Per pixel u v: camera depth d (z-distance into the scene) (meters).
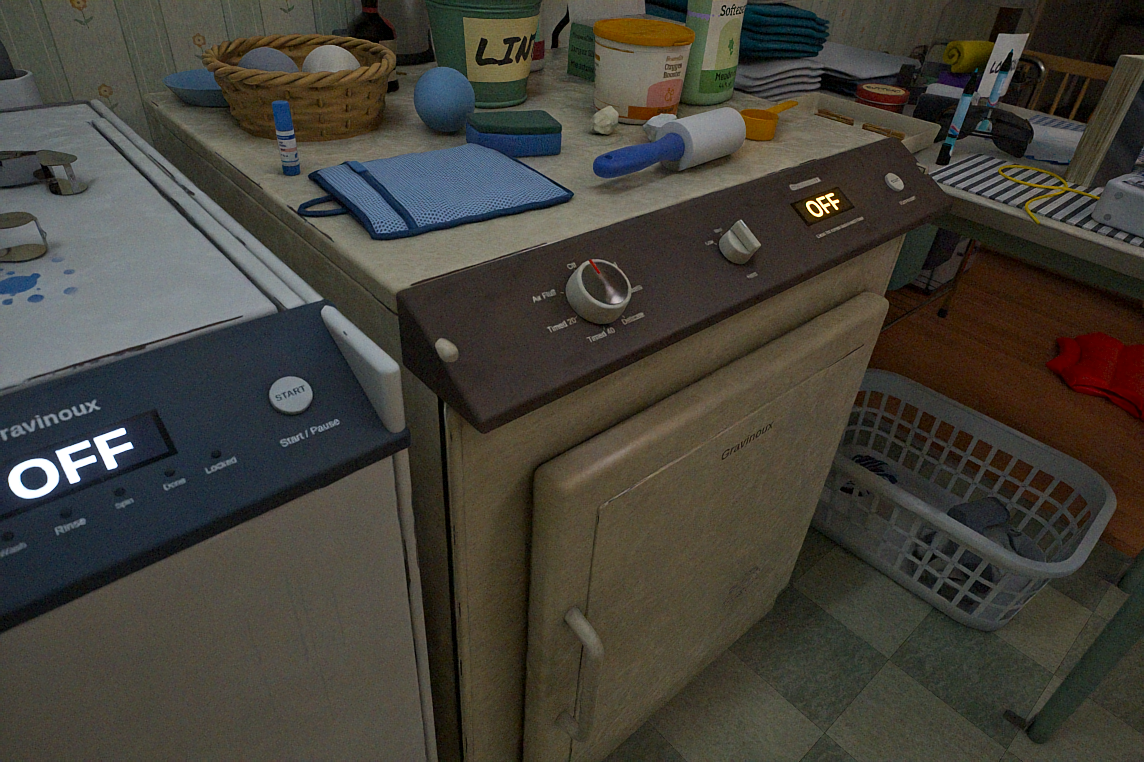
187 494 0.412
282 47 0.867
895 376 1.754
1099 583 1.600
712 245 0.687
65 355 0.434
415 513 0.666
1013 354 2.382
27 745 0.399
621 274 0.588
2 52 0.807
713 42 0.961
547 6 1.333
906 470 1.802
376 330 0.582
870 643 1.433
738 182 0.767
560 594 0.701
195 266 0.534
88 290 0.497
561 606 0.715
